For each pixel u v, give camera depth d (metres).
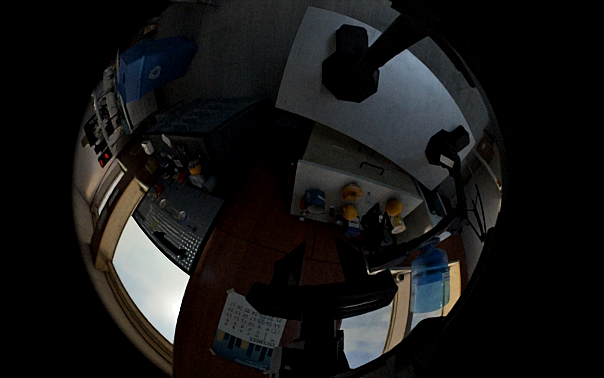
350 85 0.302
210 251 0.616
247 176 1.026
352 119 0.454
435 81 0.190
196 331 0.263
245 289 0.526
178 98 1.029
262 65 0.787
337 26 0.188
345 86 0.309
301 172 0.550
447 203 1.209
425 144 0.404
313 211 0.601
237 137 0.717
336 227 0.838
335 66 0.272
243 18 0.378
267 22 0.445
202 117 0.606
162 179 0.802
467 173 0.800
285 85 0.407
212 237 0.674
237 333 0.341
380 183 0.506
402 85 0.280
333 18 0.163
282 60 0.742
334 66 0.284
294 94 0.430
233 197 0.882
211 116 0.612
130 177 0.762
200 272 0.519
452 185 1.058
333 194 0.607
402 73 0.246
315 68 0.337
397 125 0.405
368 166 0.589
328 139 0.698
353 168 0.557
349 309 0.084
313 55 0.299
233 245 0.673
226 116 0.607
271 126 1.020
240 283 0.542
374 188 0.518
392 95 0.327
